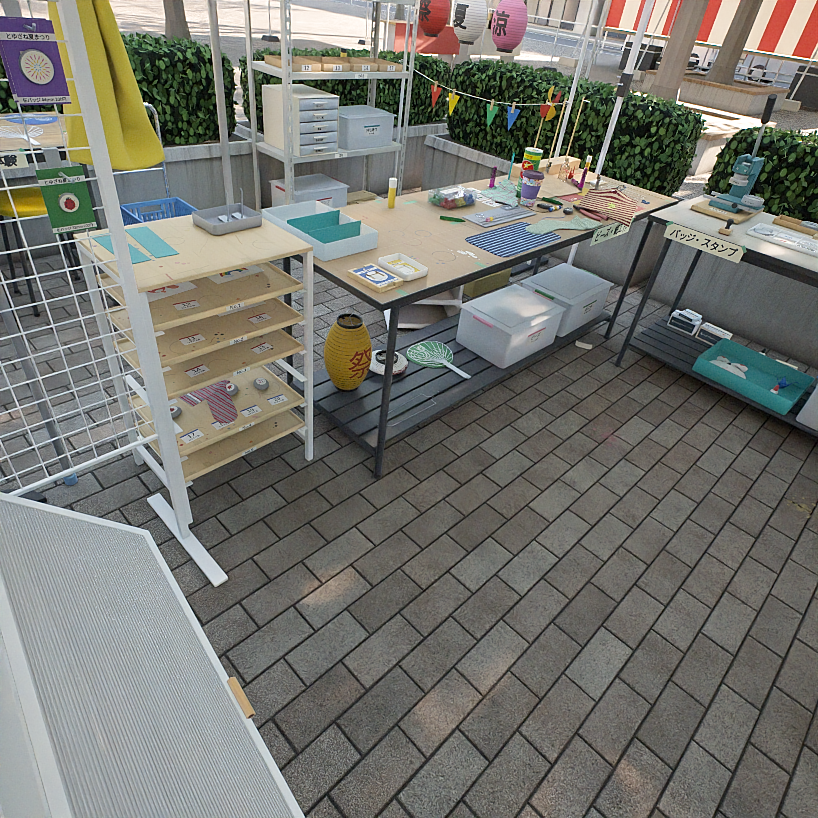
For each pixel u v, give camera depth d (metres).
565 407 2.305
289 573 1.530
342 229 1.589
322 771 1.163
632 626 1.521
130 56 2.711
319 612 1.448
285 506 1.720
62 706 0.552
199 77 2.974
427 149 4.041
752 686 1.422
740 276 2.905
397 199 1.999
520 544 1.704
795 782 1.251
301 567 1.549
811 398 2.135
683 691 1.391
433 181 4.114
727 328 3.048
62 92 0.826
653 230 3.175
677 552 1.750
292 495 1.755
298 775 1.152
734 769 1.261
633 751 1.264
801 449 2.260
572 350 2.689
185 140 3.091
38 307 2.451
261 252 1.359
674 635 1.514
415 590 1.533
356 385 1.990
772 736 1.327
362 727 1.239
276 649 1.357
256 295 1.426
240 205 1.526
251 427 1.755
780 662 1.485
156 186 3.046
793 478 2.110
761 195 2.762
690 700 1.375
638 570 1.676
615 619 1.532
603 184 2.485
